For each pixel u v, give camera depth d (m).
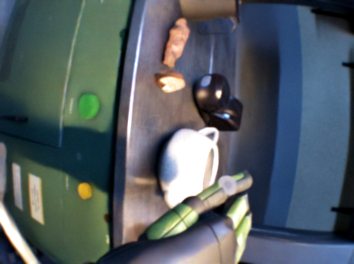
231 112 0.526
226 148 0.886
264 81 0.978
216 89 0.460
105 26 0.354
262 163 0.982
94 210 0.359
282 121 0.946
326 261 0.430
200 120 0.573
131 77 0.309
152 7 0.321
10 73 0.516
